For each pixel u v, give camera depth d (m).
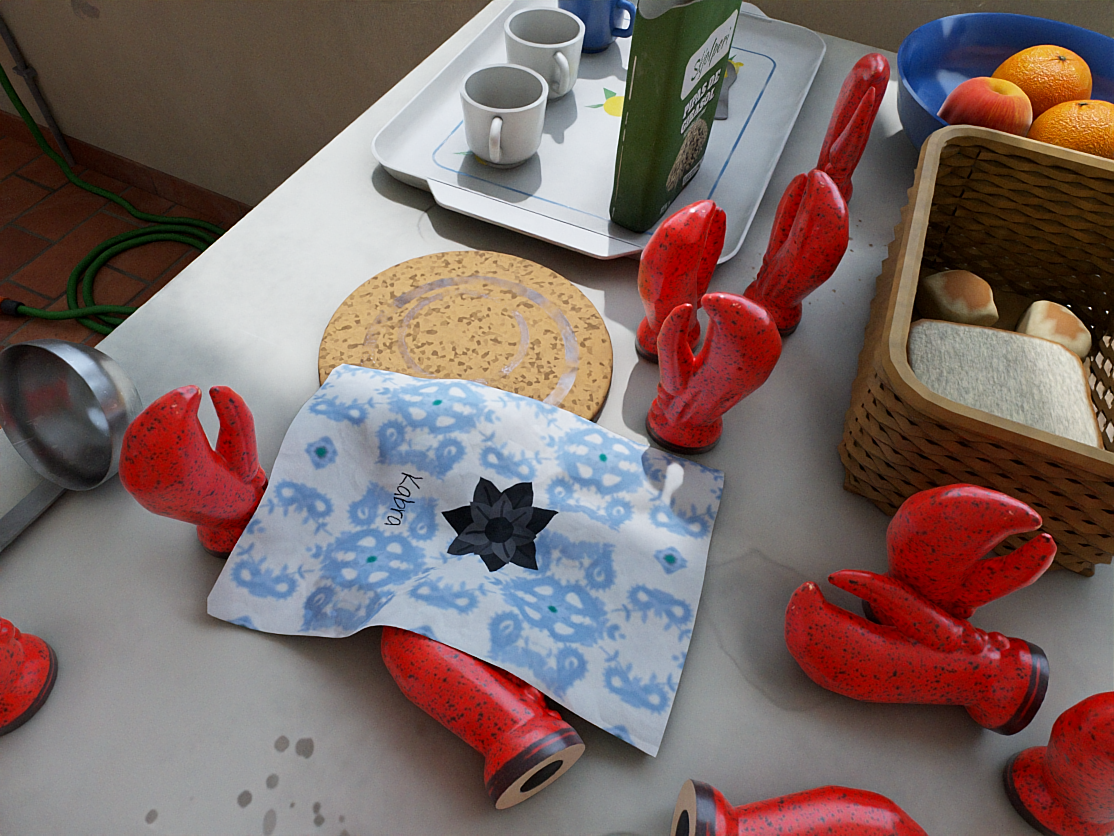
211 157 1.537
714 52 0.523
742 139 0.664
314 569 0.410
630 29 0.699
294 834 0.337
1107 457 0.346
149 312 0.516
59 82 1.581
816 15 0.863
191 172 1.604
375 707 0.371
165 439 0.331
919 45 0.656
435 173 0.615
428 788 0.351
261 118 1.390
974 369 0.449
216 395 0.352
